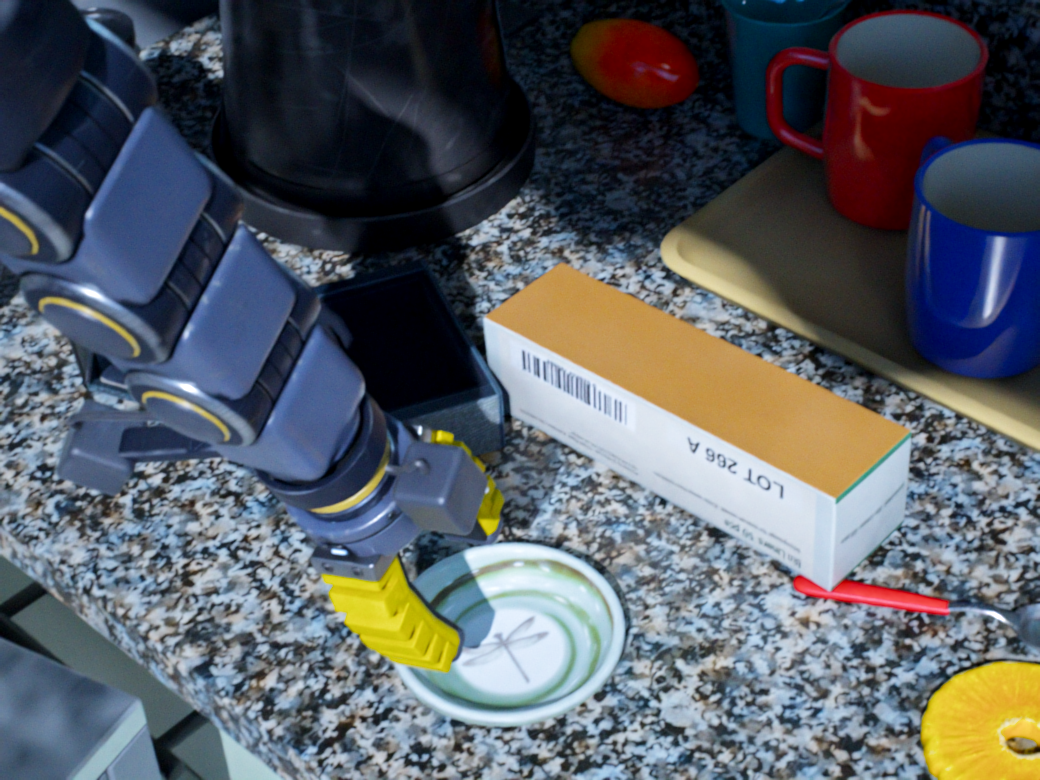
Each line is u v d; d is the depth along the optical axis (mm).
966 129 966
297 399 590
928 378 914
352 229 1002
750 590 821
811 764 751
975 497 858
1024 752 752
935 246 871
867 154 969
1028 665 772
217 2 1243
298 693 789
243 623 819
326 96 969
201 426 572
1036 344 896
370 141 982
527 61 1150
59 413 927
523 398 895
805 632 802
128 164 494
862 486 787
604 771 752
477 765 757
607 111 1106
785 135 1024
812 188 1034
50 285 516
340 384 609
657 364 847
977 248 856
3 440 914
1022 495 857
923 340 912
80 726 796
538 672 780
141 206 502
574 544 846
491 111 1018
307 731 774
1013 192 918
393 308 947
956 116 955
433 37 964
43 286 518
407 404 905
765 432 808
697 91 1117
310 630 814
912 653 791
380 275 942
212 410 564
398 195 1004
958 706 758
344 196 1002
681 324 868
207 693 800
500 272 996
